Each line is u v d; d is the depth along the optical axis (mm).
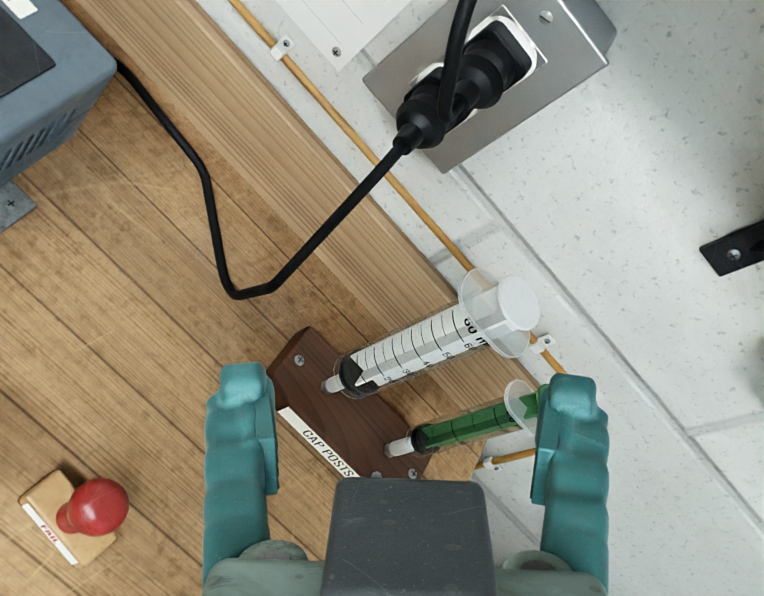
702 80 371
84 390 414
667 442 538
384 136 476
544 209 458
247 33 472
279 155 503
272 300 514
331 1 429
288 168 507
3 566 361
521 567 181
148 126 499
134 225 467
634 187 423
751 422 493
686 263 439
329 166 493
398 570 136
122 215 465
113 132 481
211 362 468
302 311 527
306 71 471
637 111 395
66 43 390
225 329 483
